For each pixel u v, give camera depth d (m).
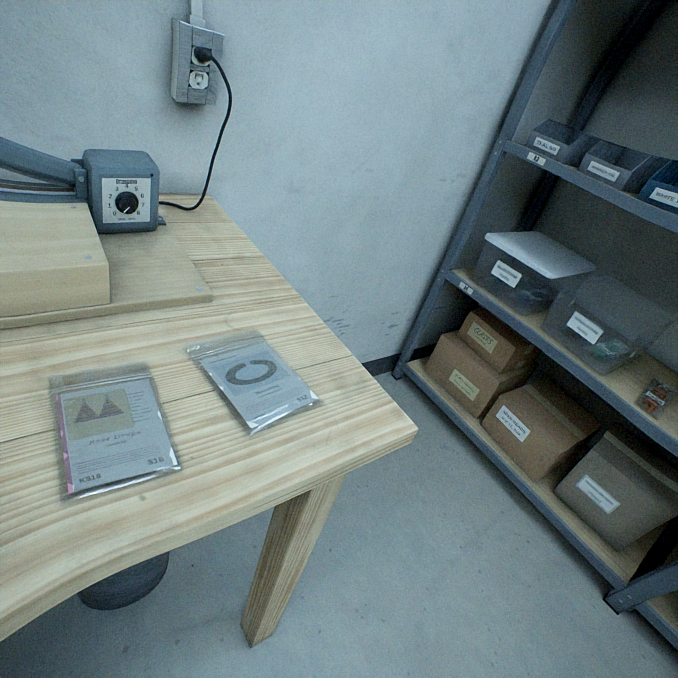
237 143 0.862
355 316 1.475
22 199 0.531
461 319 1.975
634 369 1.284
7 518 0.295
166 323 0.516
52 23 0.609
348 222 1.179
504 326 1.585
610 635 1.165
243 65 0.769
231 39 0.728
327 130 0.964
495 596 1.151
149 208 0.628
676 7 1.290
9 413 0.357
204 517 0.336
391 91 0.993
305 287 1.240
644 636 1.201
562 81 1.325
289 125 0.903
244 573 1.035
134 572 0.803
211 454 0.385
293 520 0.575
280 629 0.949
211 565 1.028
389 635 1.000
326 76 0.878
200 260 0.661
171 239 0.658
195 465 0.372
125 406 0.393
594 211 1.494
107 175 0.562
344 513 1.253
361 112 0.984
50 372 0.405
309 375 0.509
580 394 1.650
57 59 0.625
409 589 1.112
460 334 1.672
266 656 0.898
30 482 0.316
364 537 1.207
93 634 0.864
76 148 0.695
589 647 1.120
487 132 1.276
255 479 0.377
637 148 1.349
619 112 1.373
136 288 0.532
